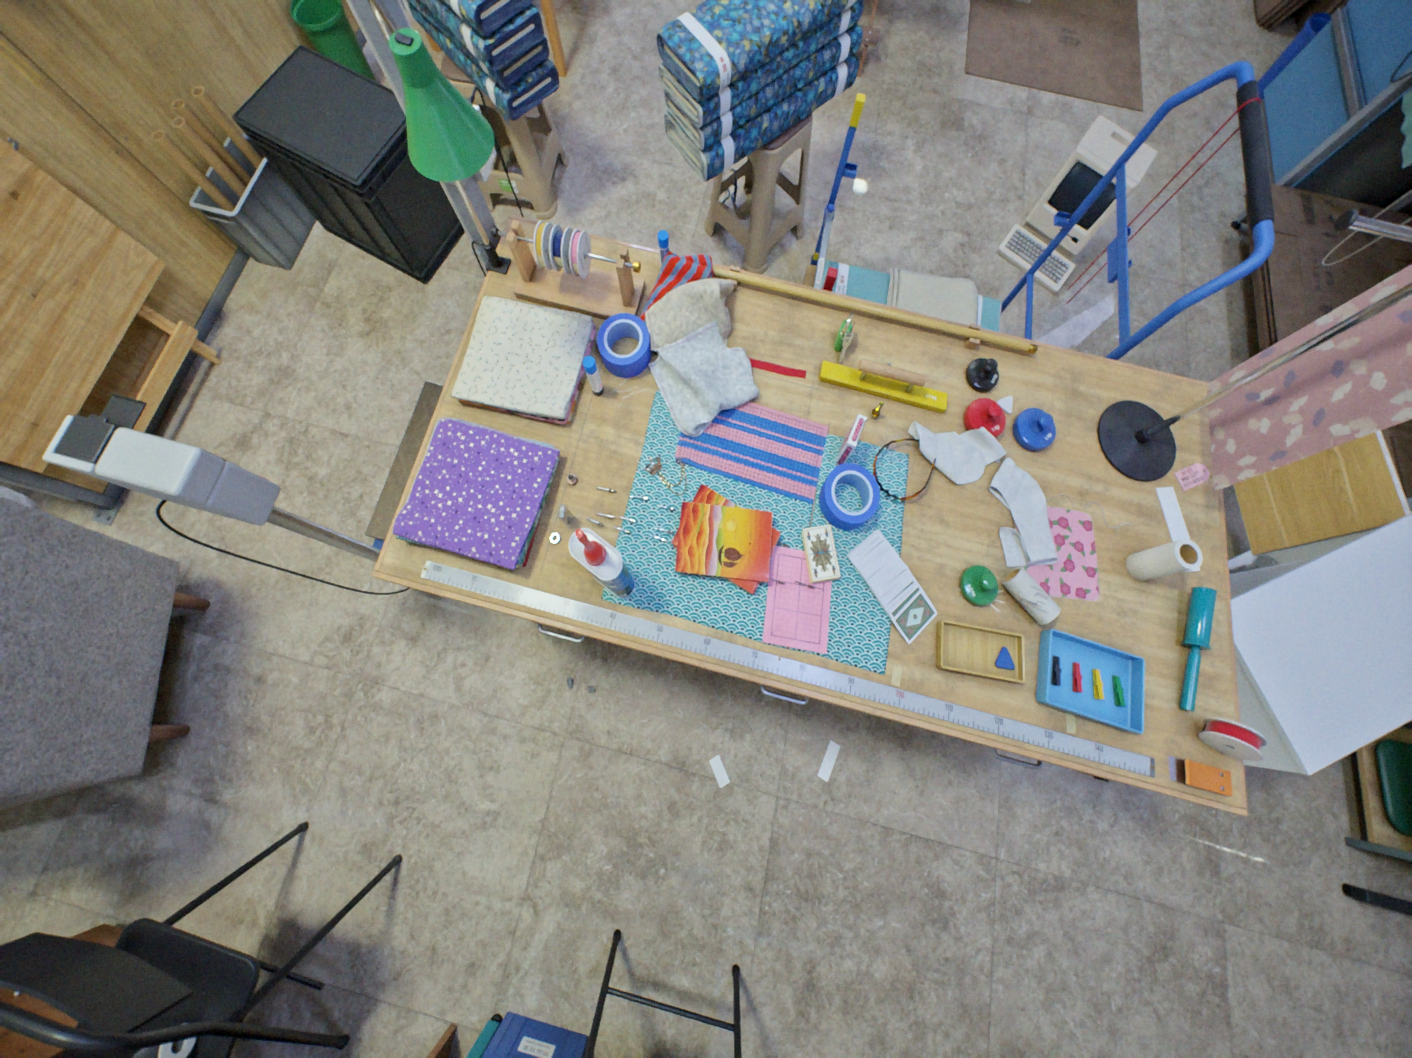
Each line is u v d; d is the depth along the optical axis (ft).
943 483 3.176
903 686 2.846
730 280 3.442
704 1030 4.569
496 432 3.066
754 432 3.219
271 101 5.460
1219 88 7.922
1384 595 3.915
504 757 5.110
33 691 3.616
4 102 4.321
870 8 8.165
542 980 4.631
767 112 5.062
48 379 4.720
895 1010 4.651
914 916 4.852
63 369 4.806
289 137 5.338
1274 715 3.663
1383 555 4.001
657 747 5.177
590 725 5.213
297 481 5.805
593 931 4.742
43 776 3.680
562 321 3.295
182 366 6.047
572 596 2.923
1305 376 2.608
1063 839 5.065
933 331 3.469
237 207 5.735
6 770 3.431
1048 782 5.200
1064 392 3.374
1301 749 3.597
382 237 6.058
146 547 5.557
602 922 4.763
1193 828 5.127
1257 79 8.000
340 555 5.597
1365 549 4.010
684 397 3.224
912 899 4.888
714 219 6.647
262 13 6.158
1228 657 2.943
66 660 3.864
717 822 5.013
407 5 5.474
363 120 5.429
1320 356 2.555
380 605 5.468
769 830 5.008
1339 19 6.636
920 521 3.106
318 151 5.301
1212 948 4.855
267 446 5.905
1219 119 7.746
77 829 4.835
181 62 5.468
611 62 7.682
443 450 3.002
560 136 7.269
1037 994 4.716
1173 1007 4.720
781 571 2.986
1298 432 2.587
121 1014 2.593
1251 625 3.822
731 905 4.831
